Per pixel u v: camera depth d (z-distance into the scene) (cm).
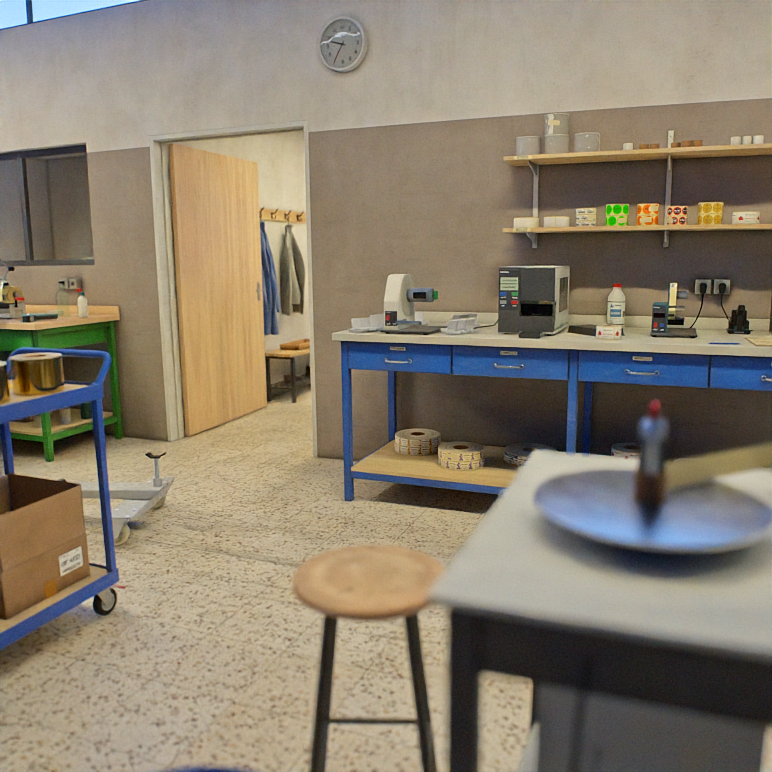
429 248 413.6
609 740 98.2
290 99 429.6
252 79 436.6
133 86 469.3
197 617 257.3
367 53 407.3
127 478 423.0
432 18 390.4
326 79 419.1
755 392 362.6
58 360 234.0
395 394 431.4
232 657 231.1
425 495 388.7
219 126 450.6
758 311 355.8
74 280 509.1
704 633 78.7
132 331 503.8
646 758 96.6
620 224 354.4
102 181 491.6
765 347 292.4
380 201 419.7
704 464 116.8
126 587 281.2
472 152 395.1
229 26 436.3
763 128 341.1
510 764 180.2
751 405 364.3
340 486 405.5
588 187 375.8
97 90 480.6
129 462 456.6
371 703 206.4
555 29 368.2
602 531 97.1
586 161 368.4
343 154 423.1
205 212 523.3
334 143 424.1
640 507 106.1
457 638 90.7
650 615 83.0
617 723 97.3
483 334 349.7
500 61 381.2
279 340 674.5
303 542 325.7
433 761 172.7
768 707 78.3
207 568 298.6
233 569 297.6
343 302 439.5
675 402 378.0
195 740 190.3
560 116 356.8
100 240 500.8
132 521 353.0
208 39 443.1
